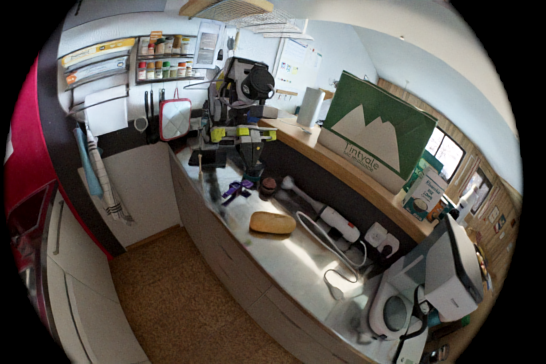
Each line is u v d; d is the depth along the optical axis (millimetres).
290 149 684
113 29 241
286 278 397
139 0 210
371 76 2591
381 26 285
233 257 605
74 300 195
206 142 644
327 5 315
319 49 1197
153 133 695
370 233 476
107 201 566
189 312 842
